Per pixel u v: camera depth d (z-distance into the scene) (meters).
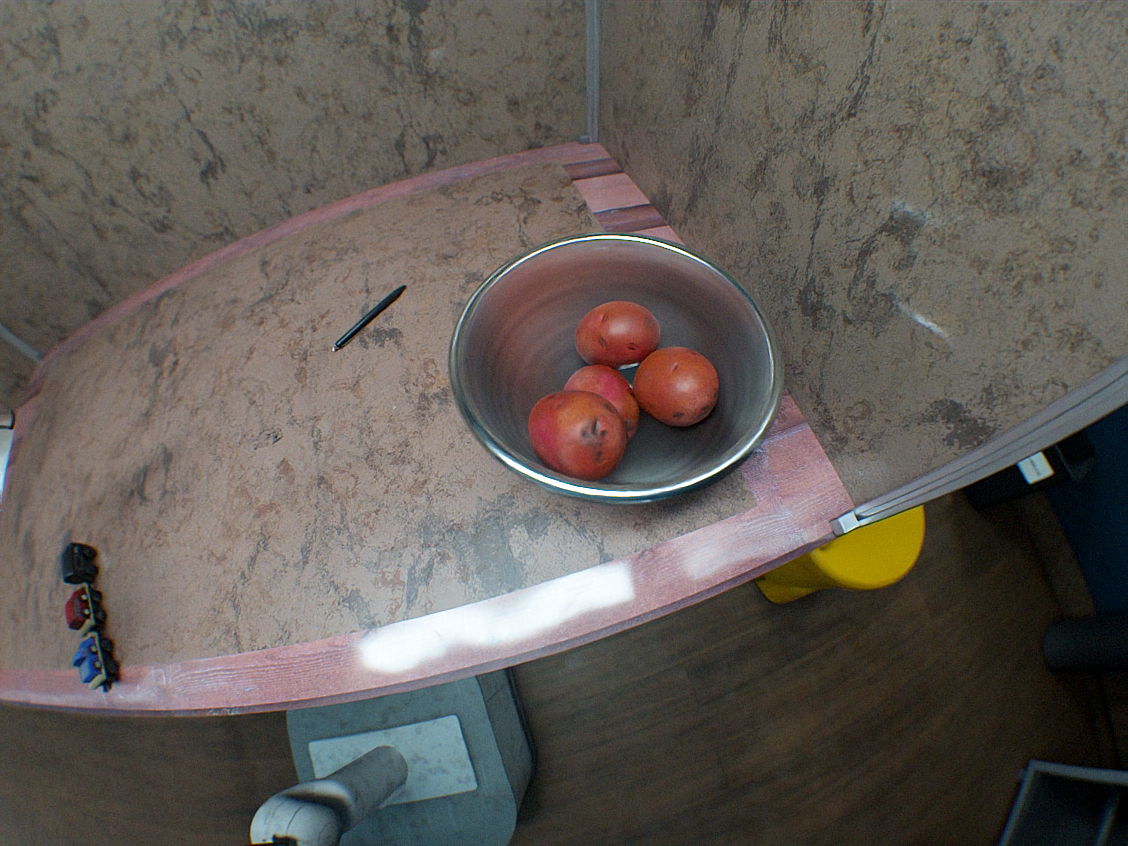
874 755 0.716
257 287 0.528
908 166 0.186
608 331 0.324
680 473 0.285
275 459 0.379
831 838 0.621
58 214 0.359
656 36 0.377
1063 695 0.646
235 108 0.420
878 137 0.197
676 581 0.313
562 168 0.639
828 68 0.205
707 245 0.464
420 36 0.447
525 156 0.671
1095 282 0.100
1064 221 0.106
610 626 0.298
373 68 0.465
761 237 0.361
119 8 0.197
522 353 0.372
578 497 0.226
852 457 0.324
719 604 0.956
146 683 0.252
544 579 0.317
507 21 0.465
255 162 0.509
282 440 0.390
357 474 0.368
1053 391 0.137
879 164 0.206
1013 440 0.157
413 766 0.557
